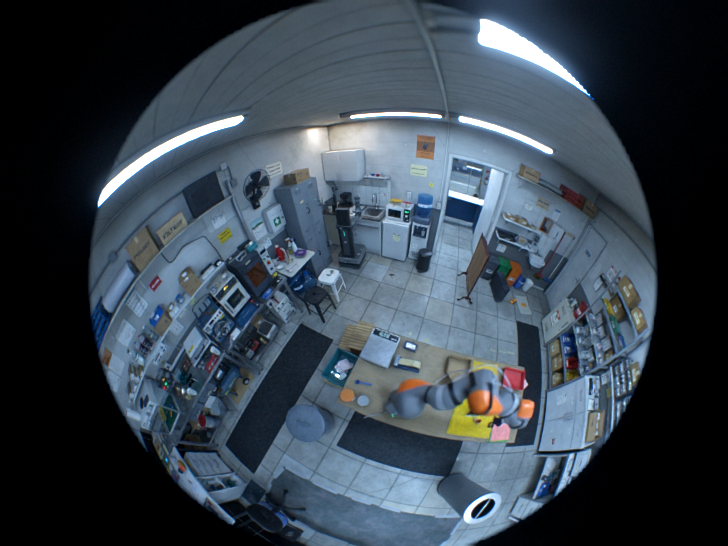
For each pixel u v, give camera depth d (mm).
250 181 1478
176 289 1030
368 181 3007
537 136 645
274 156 1766
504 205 2187
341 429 1482
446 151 2045
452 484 709
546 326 1970
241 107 402
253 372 1901
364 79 463
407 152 2329
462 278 3102
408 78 431
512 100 313
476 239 3468
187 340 1083
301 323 2538
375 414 989
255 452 1040
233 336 1466
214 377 1299
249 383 1768
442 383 1123
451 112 1010
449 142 1919
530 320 2284
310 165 2490
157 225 656
